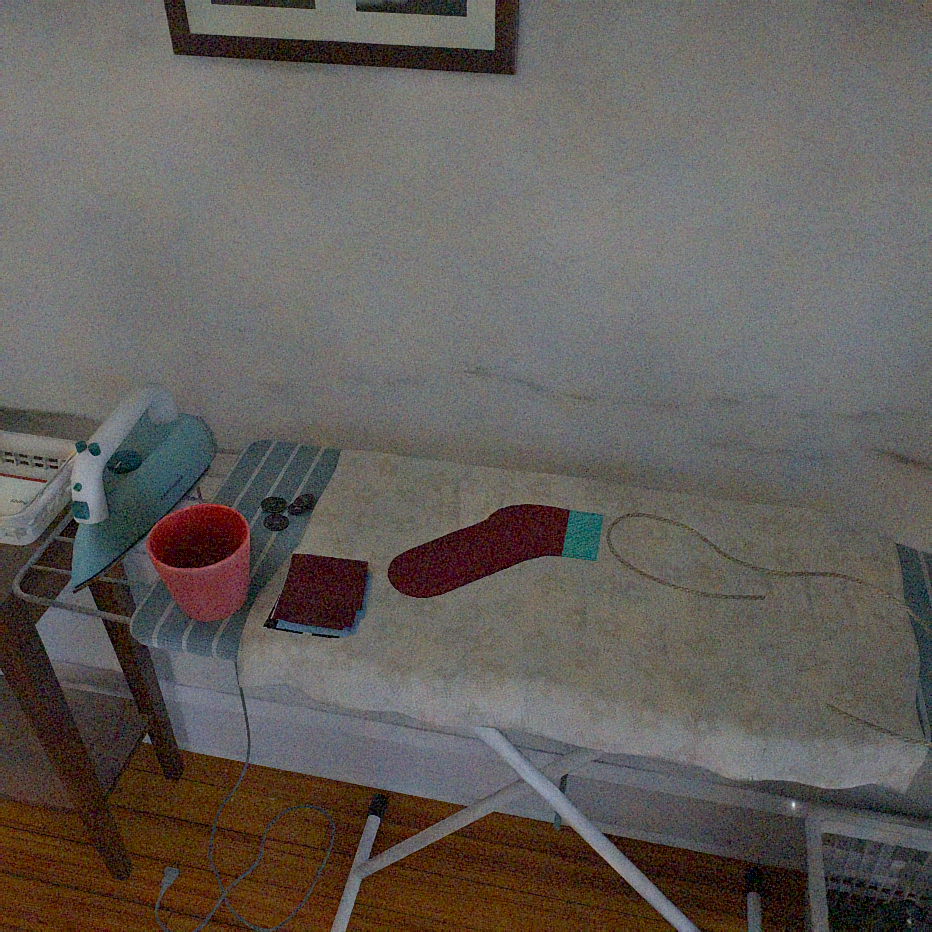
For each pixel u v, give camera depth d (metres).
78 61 1.064
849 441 1.154
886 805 1.578
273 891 1.689
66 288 1.271
